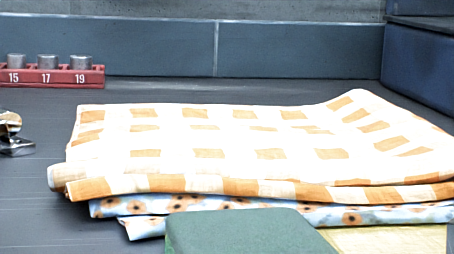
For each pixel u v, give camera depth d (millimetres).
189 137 512
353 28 958
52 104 735
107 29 908
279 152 506
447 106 741
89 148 506
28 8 912
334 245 389
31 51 900
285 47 949
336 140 526
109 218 421
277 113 629
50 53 904
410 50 833
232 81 924
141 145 503
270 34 942
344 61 966
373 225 421
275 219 335
